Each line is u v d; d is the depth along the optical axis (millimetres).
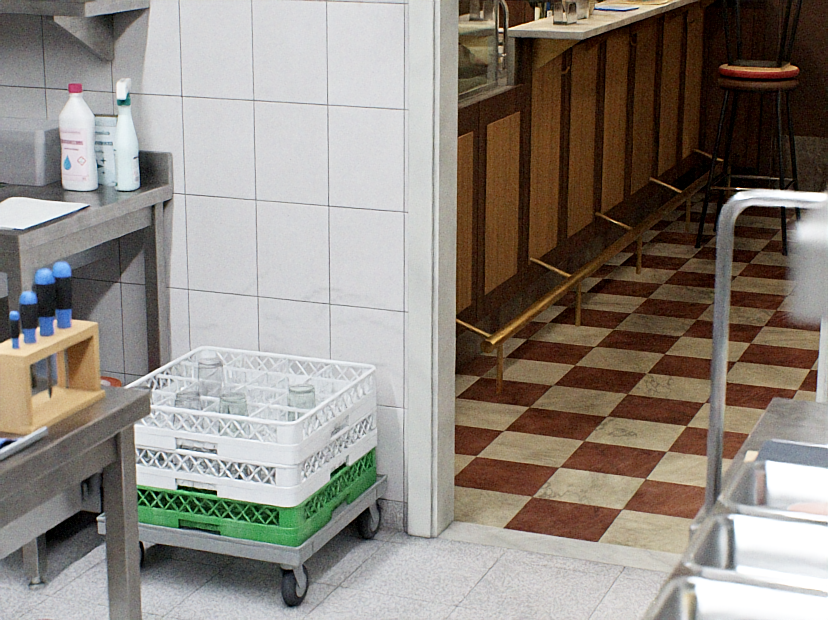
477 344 6067
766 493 2166
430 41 4139
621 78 7437
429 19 4126
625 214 7755
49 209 4132
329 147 4320
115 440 2736
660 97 8141
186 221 4522
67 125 4350
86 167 4364
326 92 4288
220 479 4000
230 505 4186
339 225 4361
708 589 1808
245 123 4390
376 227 4324
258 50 4329
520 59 6207
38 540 4109
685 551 1887
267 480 4063
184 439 4021
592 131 7092
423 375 4355
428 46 4143
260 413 4024
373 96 4244
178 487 4314
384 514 4509
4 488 2409
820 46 8719
